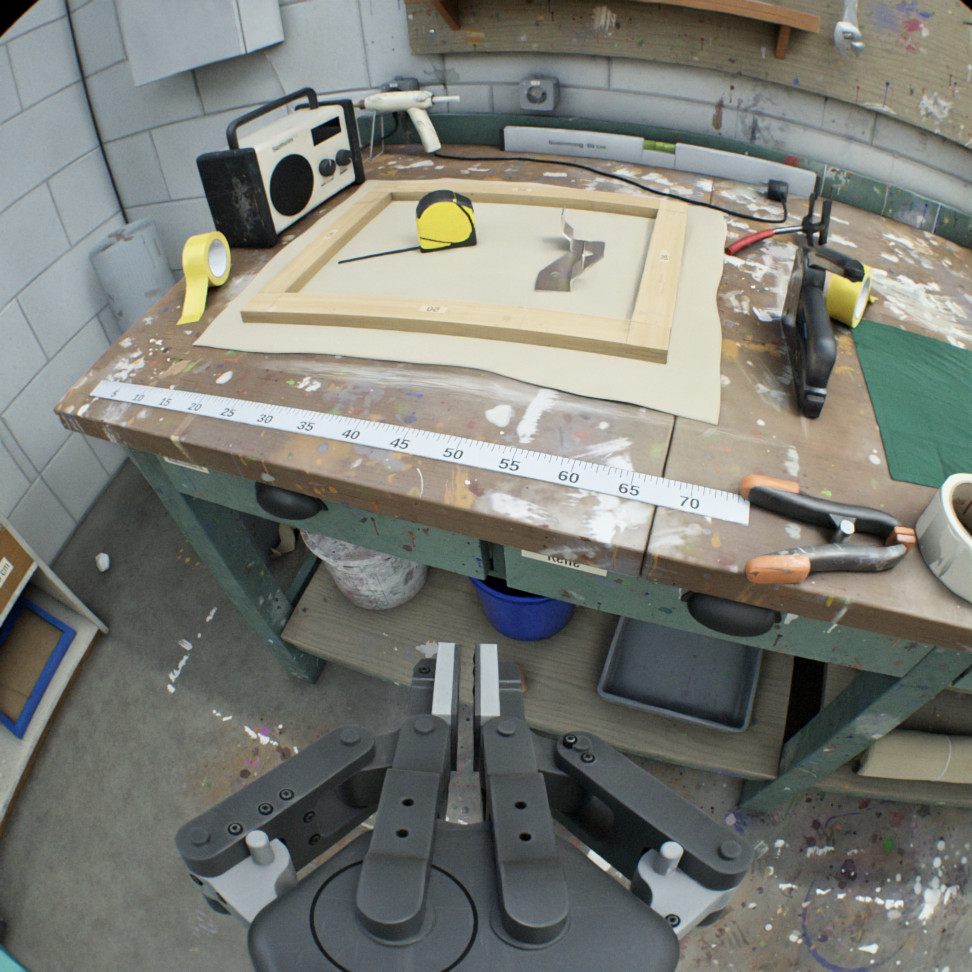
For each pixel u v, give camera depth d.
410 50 0.950
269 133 0.764
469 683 1.072
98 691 1.313
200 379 0.630
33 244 1.202
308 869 1.060
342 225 0.809
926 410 0.540
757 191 0.900
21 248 1.166
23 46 0.820
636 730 0.996
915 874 0.916
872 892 0.917
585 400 0.563
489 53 0.922
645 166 0.963
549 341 0.610
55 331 1.392
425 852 0.106
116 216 1.466
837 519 0.439
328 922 0.093
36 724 1.180
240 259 0.818
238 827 0.110
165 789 1.159
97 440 1.678
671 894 0.109
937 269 0.754
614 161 0.979
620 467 0.510
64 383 1.484
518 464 0.516
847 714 0.698
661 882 0.112
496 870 0.108
